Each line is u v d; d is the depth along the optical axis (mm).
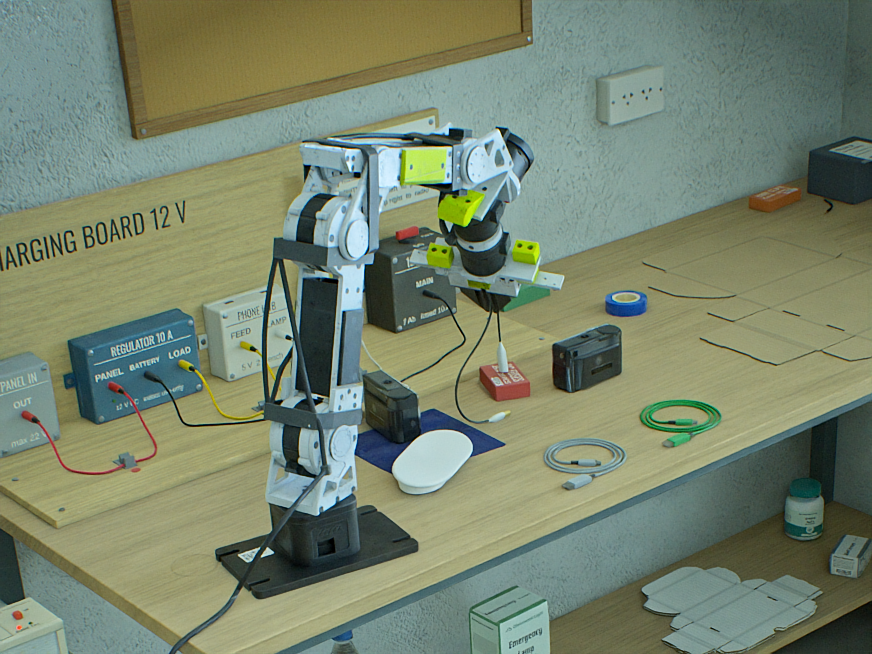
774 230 3136
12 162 2399
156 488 2352
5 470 2405
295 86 2618
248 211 2605
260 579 2121
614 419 2493
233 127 2589
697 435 2436
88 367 2477
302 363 2067
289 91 2609
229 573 2160
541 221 3024
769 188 3336
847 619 3684
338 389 2084
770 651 3228
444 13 2740
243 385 2620
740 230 3145
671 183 3188
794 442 3671
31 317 2447
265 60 2573
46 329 2467
